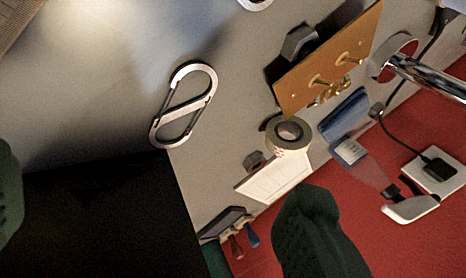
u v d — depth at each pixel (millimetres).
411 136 464
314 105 276
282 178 417
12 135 123
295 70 175
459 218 382
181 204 156
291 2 155
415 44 261
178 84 147
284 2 152
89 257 118
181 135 195
